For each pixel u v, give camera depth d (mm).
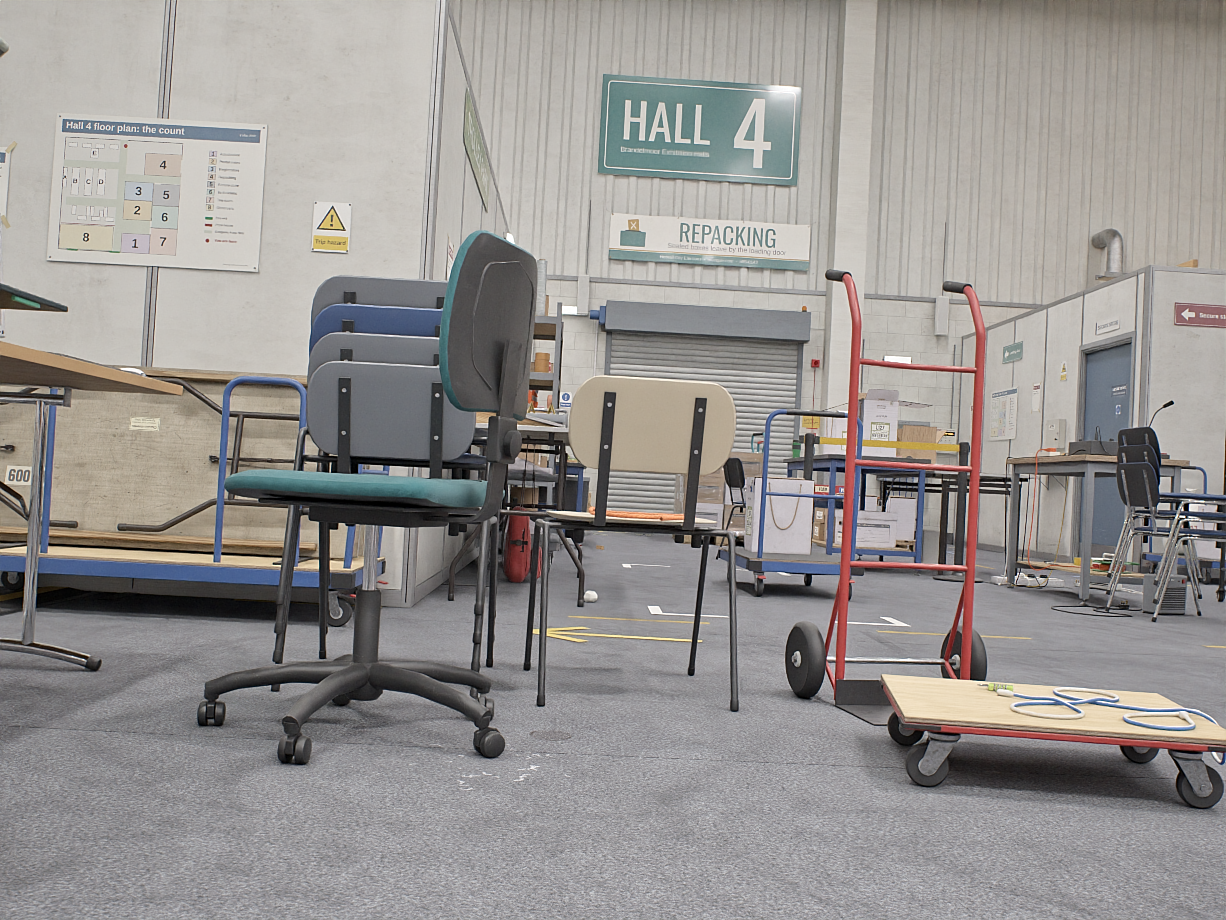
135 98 4617
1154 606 6090
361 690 2316
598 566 7546
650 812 1887
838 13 15201
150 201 4604
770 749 2401
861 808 1977
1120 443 6070
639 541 11332
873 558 10431
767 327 14704
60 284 4593
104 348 4594
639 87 15026
